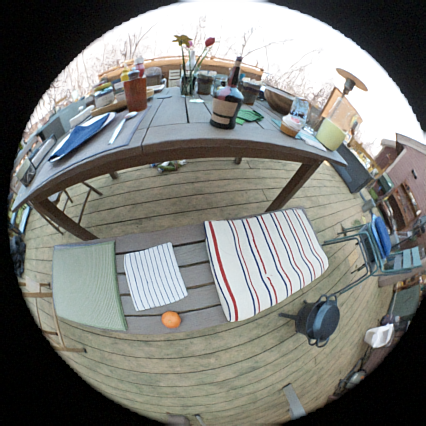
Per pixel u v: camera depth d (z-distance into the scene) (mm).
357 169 1510
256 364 462
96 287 242
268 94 422
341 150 1745
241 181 1212
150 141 183
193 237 412
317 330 366
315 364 400
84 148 155
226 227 407
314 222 1146
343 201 1522
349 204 1545
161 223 871
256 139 240
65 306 138
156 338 481
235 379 380
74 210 715
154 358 392
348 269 934
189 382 326
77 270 237
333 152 387
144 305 264
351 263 978
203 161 1271
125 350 354
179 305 301
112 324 200
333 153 378
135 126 206
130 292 279
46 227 490
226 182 1170
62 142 139
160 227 855
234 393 290
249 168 1339
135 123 215
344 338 508
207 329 583
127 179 1002
